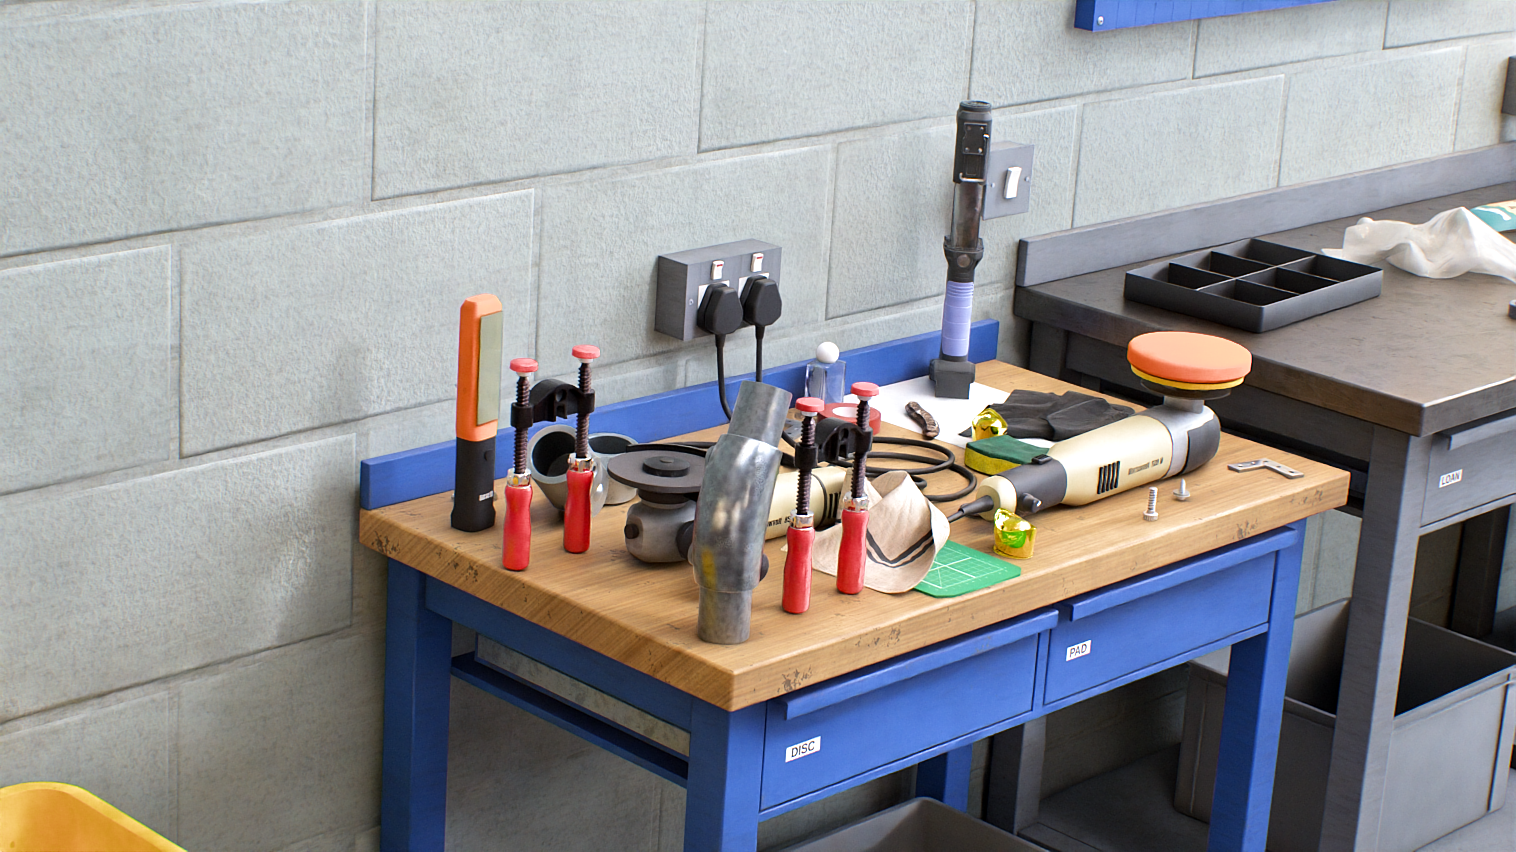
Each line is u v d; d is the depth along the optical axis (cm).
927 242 354.2
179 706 289.7
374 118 288.5
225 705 293.8
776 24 325.8
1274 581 330.4
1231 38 388.6
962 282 343.8
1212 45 385.9
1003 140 359.7
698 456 290.5
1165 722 419.6
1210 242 394.2
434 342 301.5
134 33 266.1
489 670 304.0
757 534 266.0
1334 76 408.6
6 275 262.9
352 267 291.2
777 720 273.5
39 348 267.3
